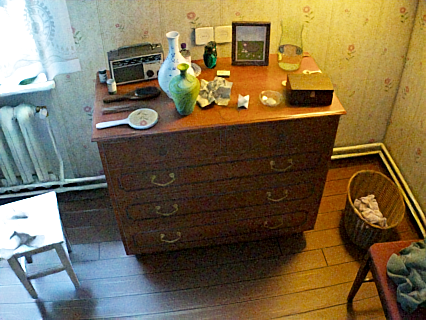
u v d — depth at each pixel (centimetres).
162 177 180.4
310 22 199.3
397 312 149.8
